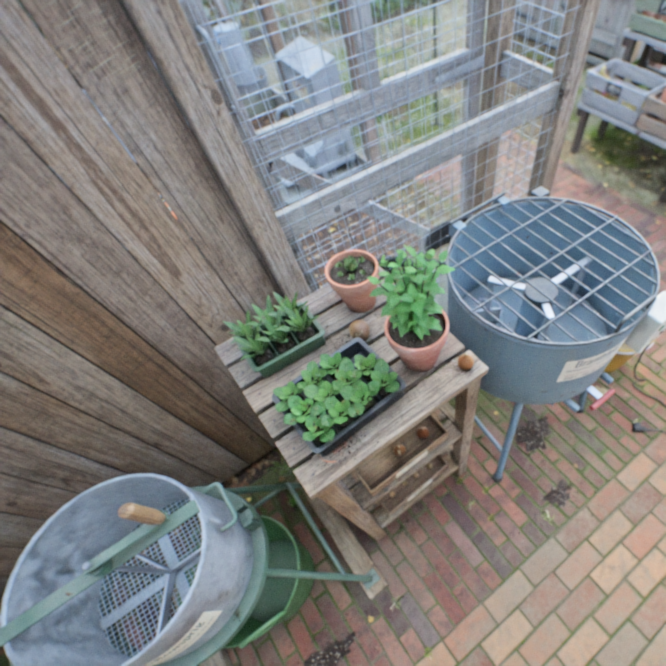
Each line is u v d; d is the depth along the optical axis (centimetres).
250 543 91.9
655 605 135.8
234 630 84.5
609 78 235.4
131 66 60.1
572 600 137.6
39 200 64.2
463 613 136.8
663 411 171.8
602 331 125.0
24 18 50.8
